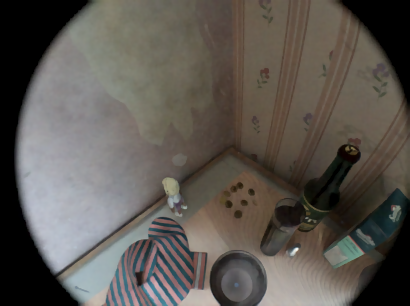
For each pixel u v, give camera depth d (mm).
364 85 239
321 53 262
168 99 343
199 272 327
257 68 372
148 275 311
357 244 234
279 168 502
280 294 291
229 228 387
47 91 198
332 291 280
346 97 271
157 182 441
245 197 437
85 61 215
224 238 373
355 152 213
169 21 264
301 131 379
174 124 385
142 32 246
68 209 302
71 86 218
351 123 287
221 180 480
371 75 223
